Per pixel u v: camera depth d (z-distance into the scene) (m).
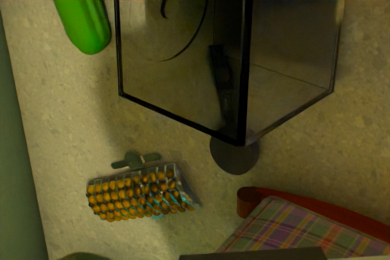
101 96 0.483
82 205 0.562
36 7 0.476
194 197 0.477
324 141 0.393
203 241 0.497
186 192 0.479
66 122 0.520
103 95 0.481
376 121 0.367
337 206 0.409
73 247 0.601
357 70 0.359
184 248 0.514
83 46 0.438
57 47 0.484
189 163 0.466
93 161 0.525
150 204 0.491
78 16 0.422
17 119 0.558
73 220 0.580
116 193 0.510
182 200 0.469
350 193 0.401
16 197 0.584
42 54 0.497
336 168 0.398
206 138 0.445
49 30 0.480
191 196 0.478
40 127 0.542
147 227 0.527
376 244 0.370
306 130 0.397
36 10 0.478
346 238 0.374
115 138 0.497
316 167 0.406
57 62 0.492
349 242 0.371
